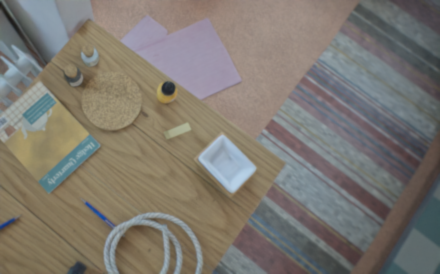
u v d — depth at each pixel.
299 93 1.733
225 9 1.835
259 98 1.731
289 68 1.766
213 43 1.786
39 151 0.904
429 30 1.810
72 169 0.894
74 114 0.931
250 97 1.732
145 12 1.829
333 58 1.774
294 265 1.559
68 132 0.915
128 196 0.885
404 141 1.683
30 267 0.848
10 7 1.225
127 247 0.859
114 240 0.846
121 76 0.947
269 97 1.732
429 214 1.610
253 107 1.721
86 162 0.903
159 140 0.917
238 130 0.923
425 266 1.561
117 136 0.919
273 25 1.817
